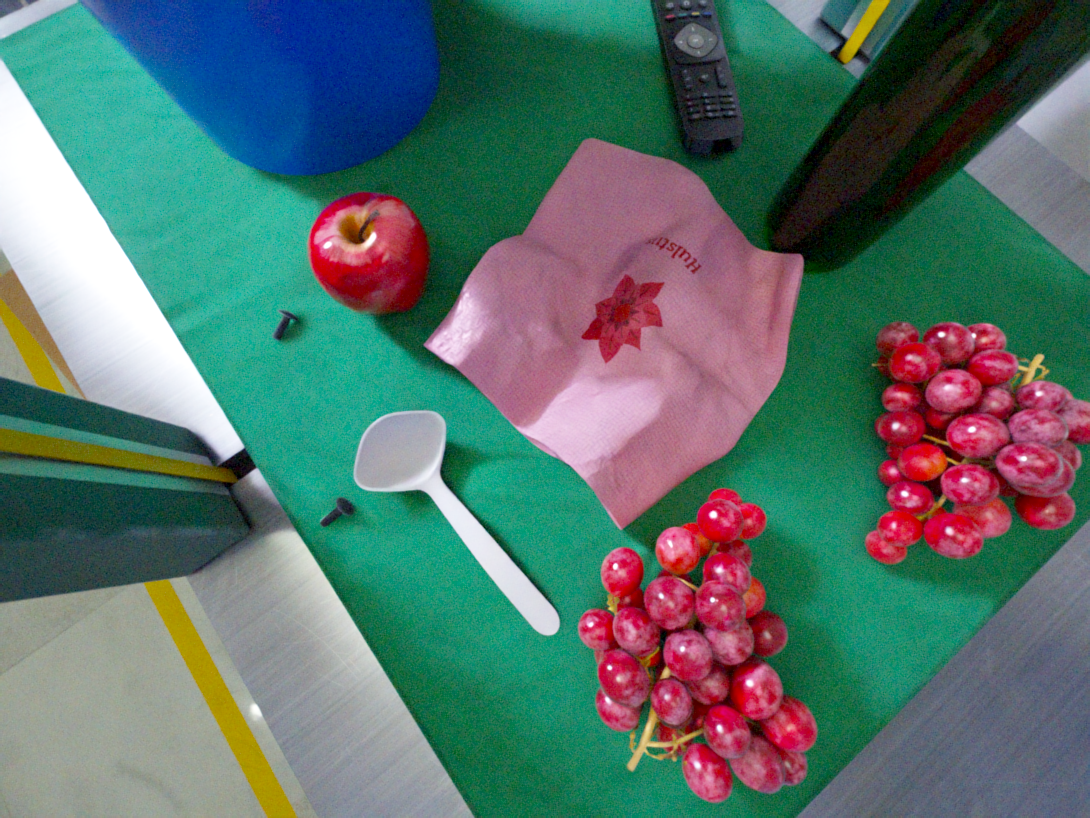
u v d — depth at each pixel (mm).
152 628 999
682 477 292
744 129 372
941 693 274
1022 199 358
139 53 275
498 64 387
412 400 316
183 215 350
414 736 268
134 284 337
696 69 363
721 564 238
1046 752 267
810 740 221
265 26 253
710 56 364
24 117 373
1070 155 476
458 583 287
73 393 1127
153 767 936
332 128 324
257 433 310
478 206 354
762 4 405
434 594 285
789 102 379
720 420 291
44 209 352
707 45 367
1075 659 279
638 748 233
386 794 261
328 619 283
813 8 405
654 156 335
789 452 308
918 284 339
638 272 308
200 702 965
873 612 284
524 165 363
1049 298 337
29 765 937
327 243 265
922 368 269
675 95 360
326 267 266
